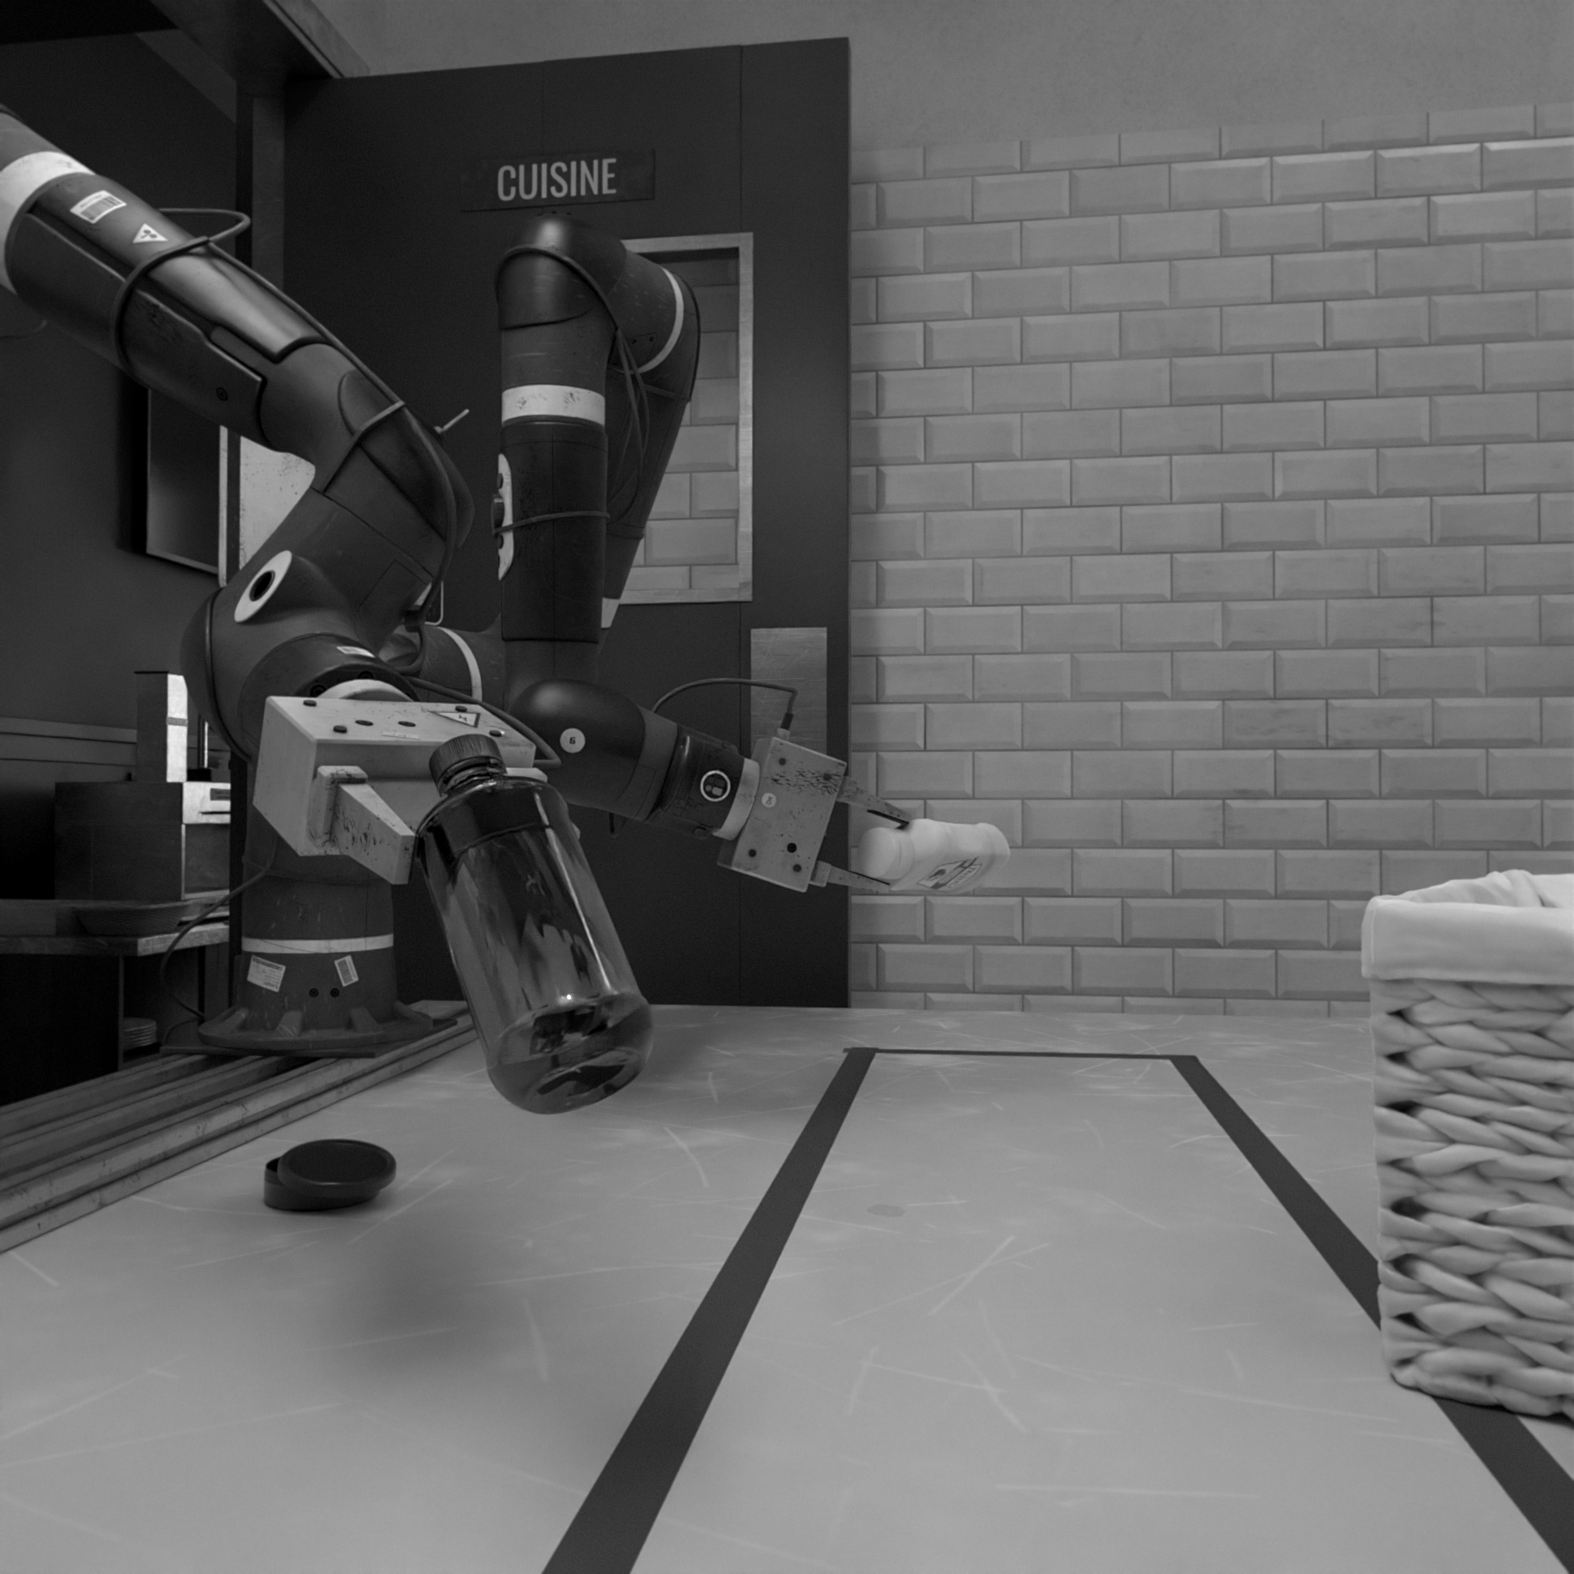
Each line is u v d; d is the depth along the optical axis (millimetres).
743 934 2082
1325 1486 521
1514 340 2122
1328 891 2146
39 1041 3357
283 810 652
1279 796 2160
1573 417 2107
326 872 1292
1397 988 606
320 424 803
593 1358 643
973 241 2247
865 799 1175
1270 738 2163
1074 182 2225
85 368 4063
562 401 1209
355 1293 729
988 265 2243
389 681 730
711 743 1129
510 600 1227
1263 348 2177
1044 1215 872
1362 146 2161
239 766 2409
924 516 2250
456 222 2172
